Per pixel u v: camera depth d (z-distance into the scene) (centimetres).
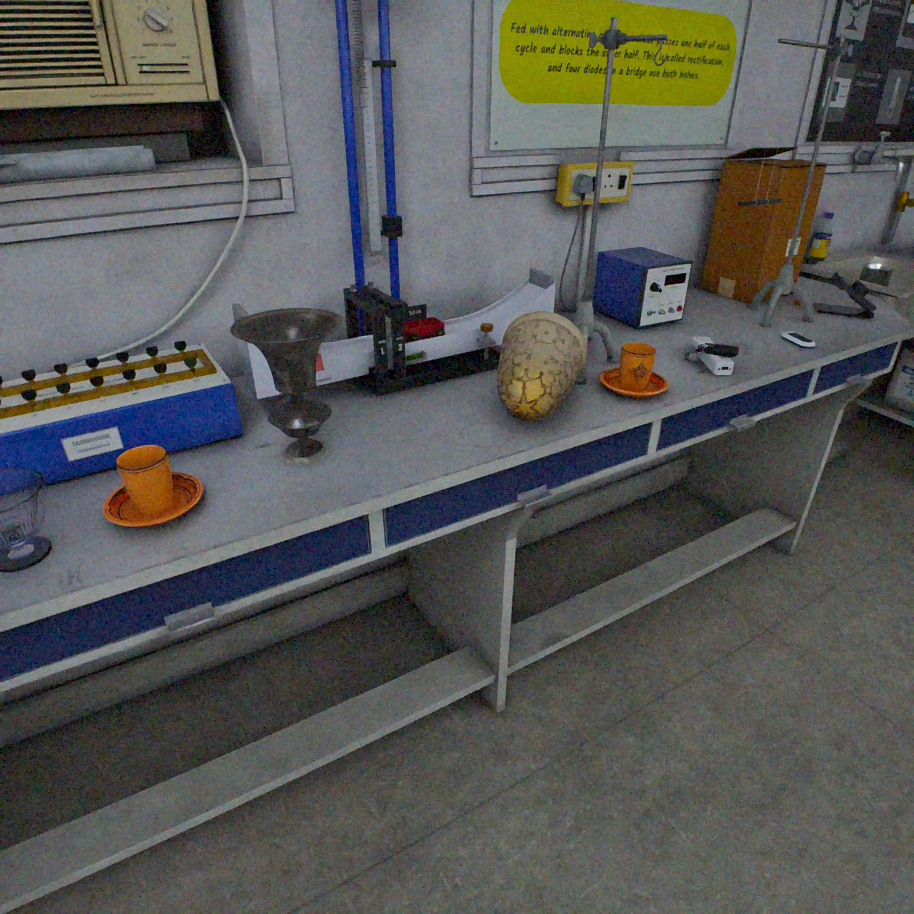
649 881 108.1
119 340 106.5
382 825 116.9
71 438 83.8
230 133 119.4
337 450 94.9
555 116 130.3
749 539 174.3
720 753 130.1
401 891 106.8
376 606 167.8
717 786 123.6
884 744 131.0
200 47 99.3
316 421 87.7
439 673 133.9
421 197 123.6
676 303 144.0
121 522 75.5
